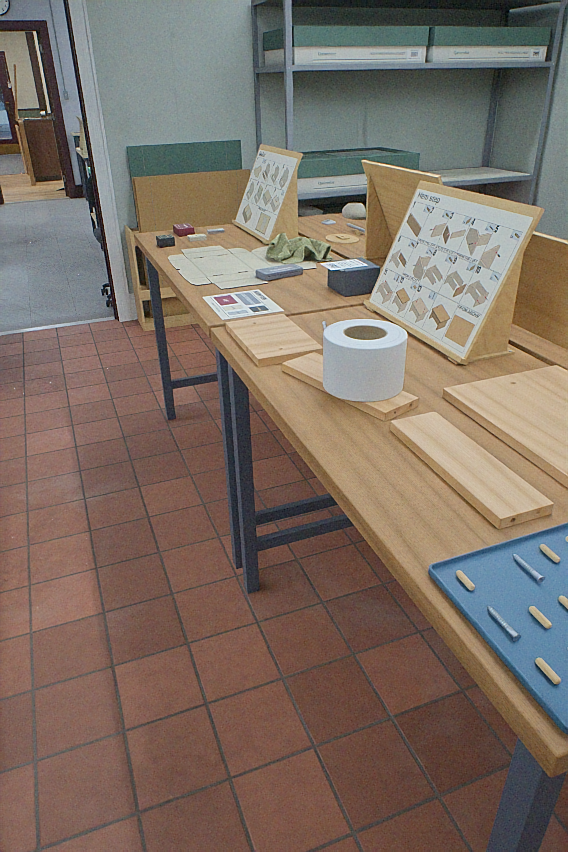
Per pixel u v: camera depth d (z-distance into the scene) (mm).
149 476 2479
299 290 1777
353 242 2255
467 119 4349
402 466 960
